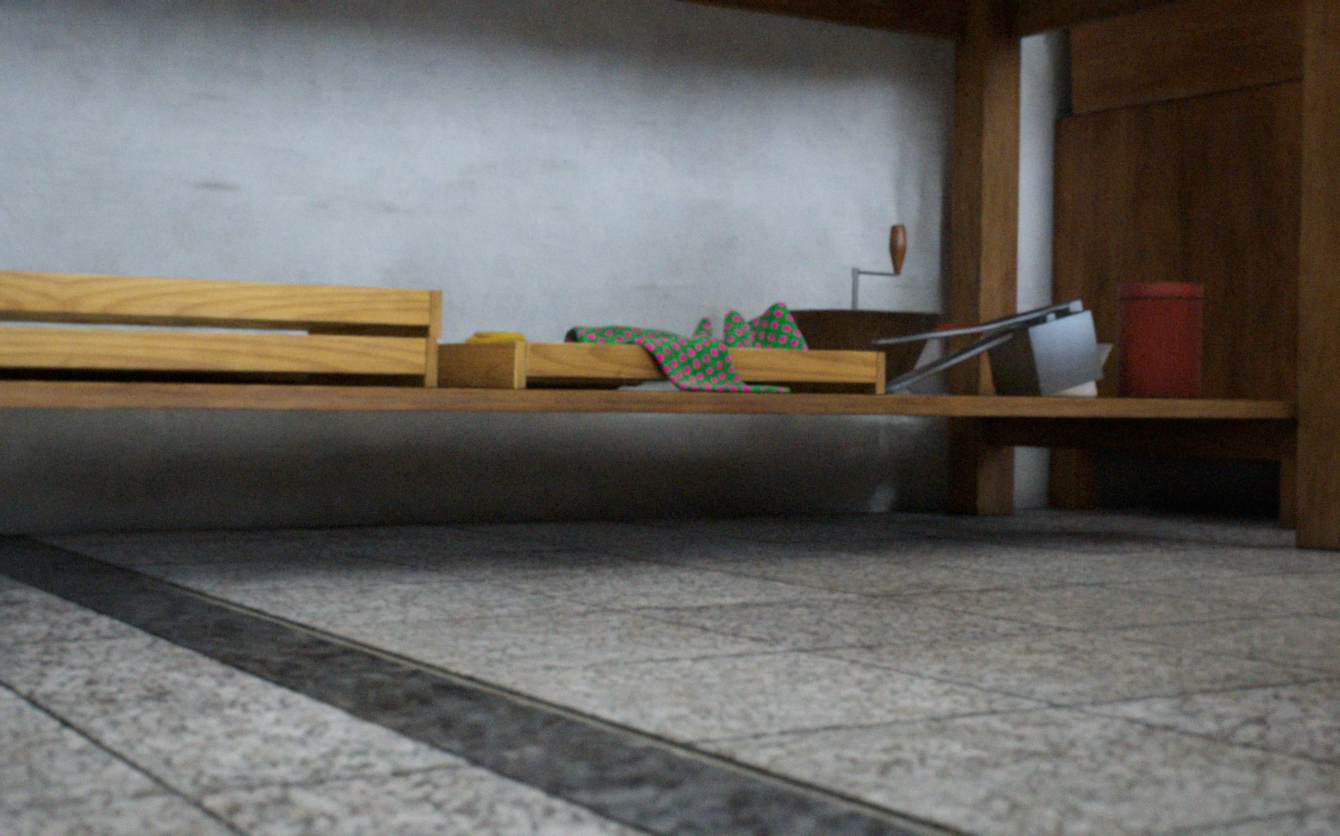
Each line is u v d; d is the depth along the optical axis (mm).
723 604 1548
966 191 2739
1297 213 2540
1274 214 2573
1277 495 3214
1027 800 818
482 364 1842
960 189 2750
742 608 1521
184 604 1488
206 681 1108
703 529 2370
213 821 754
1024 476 2917
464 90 2415
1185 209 2709
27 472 2138
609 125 2528
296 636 1310
